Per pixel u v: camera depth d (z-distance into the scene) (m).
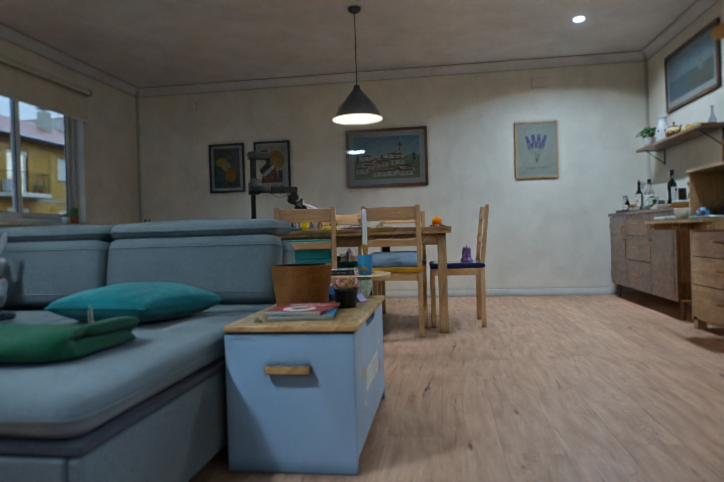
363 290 2.242
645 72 5.667
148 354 1.407
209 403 1.602
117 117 6.093
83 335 1.369
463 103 5.937
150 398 1.347
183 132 6.405
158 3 4.138
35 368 1.260
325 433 1.624
